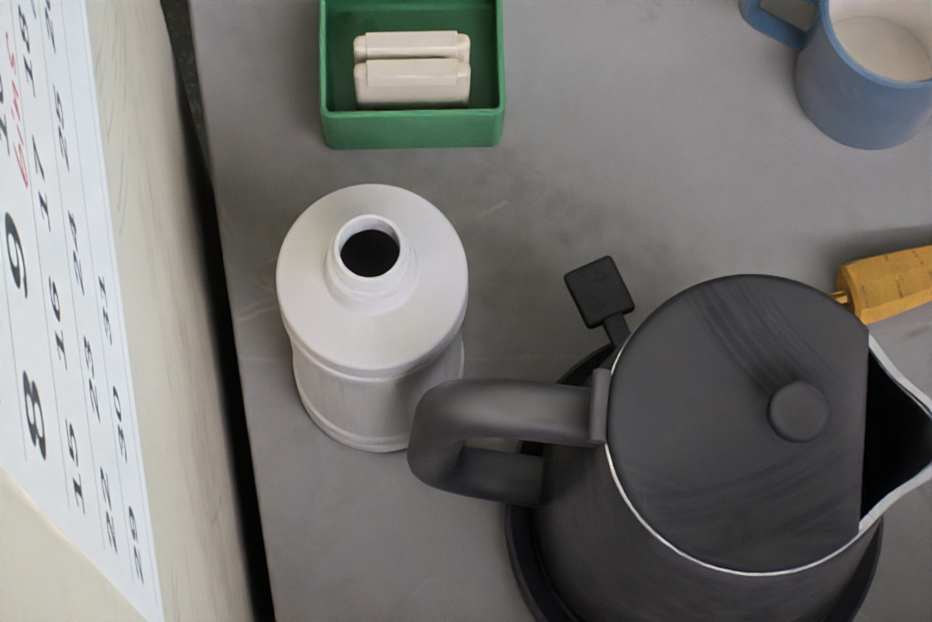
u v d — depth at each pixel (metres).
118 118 0.731
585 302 1.037
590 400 0.857
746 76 1.113
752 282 0.855
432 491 1.053
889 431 0.897
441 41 1.044
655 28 1.119
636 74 1.112
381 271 1.034
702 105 1.108
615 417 0.840
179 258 0.937
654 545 0.846
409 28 1.113
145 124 0.854
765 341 0.845
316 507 1.050
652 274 1.084
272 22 1.117
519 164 1.098
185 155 1.105
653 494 0.831
